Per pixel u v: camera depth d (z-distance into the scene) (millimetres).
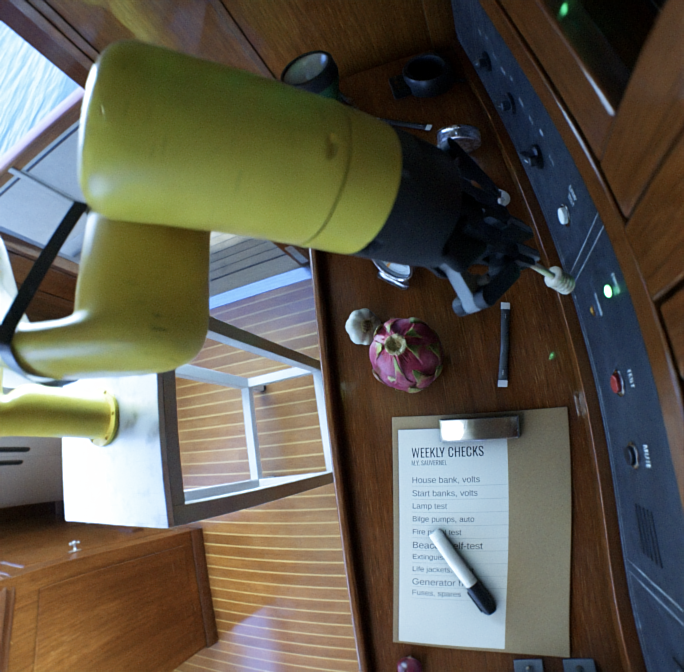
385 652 418
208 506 673
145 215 131
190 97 108
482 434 435
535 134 369
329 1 534
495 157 526
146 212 129
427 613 411
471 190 221
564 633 348
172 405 665
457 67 592
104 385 700
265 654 1331
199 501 655
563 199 350
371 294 548
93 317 146
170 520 573
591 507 380
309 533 1403
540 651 352
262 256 1798
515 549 397
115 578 1088
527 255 269
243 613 1413
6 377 1113
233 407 1661
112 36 520
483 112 543
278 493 916
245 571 1458
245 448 1592
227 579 1478
